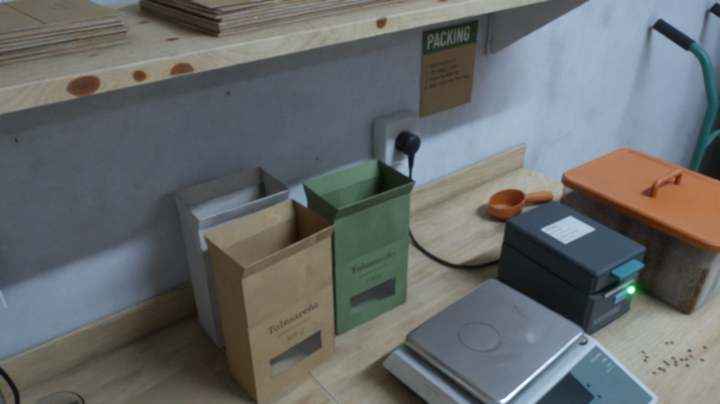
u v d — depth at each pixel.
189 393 0.807
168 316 0.924
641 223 1.008
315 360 0.845
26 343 0.801
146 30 0.581
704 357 0.862
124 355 0.873
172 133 0.817
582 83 1.472
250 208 0.808
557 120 1.464
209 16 0.553
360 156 1.071
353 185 0.896
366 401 0.795
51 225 0.759
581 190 1.029
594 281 0.834
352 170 0.894
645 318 0.939
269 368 0.780
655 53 1.665
